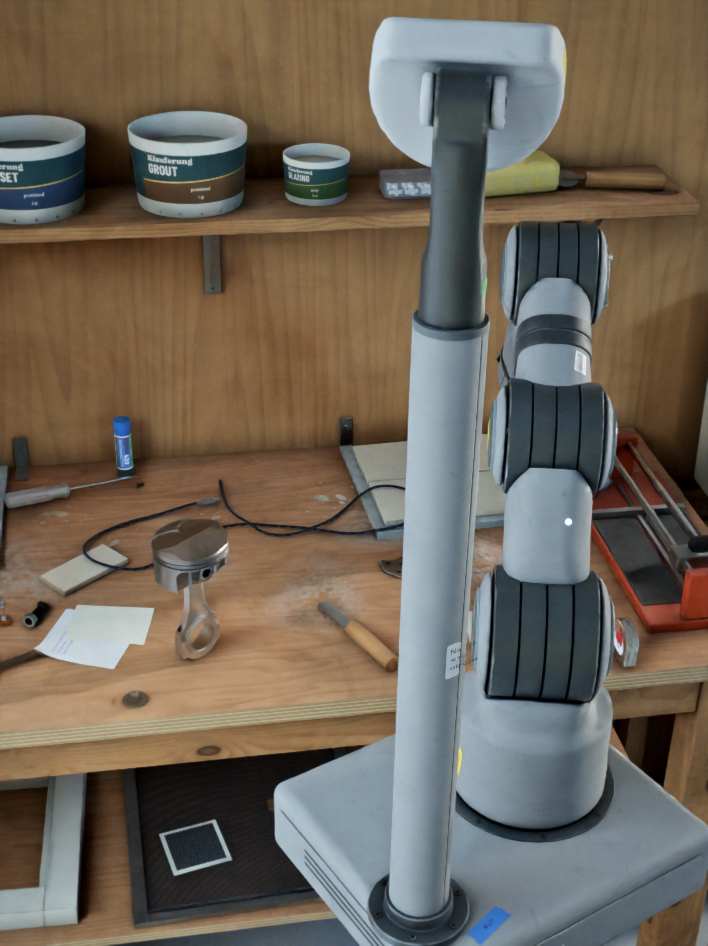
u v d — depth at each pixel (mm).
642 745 2502
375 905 1190
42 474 2058
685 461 2283
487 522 1944
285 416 2114
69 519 1949
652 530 1921
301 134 1898
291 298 2018
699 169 2025
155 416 2076
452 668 1036
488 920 1186
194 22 1800
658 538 1903
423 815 1105
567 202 1850
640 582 1804
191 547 1574
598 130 1968
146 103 1841
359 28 1839
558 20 1880
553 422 1218
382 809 1303
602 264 1305
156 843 2041
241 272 1984
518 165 1848
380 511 1950
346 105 1888
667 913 1959
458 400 918
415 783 1090
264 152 1902
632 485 1909
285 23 1820
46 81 1805
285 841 1335
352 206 1819
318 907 1940
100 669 1652
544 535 1216
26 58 1786
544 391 1236
